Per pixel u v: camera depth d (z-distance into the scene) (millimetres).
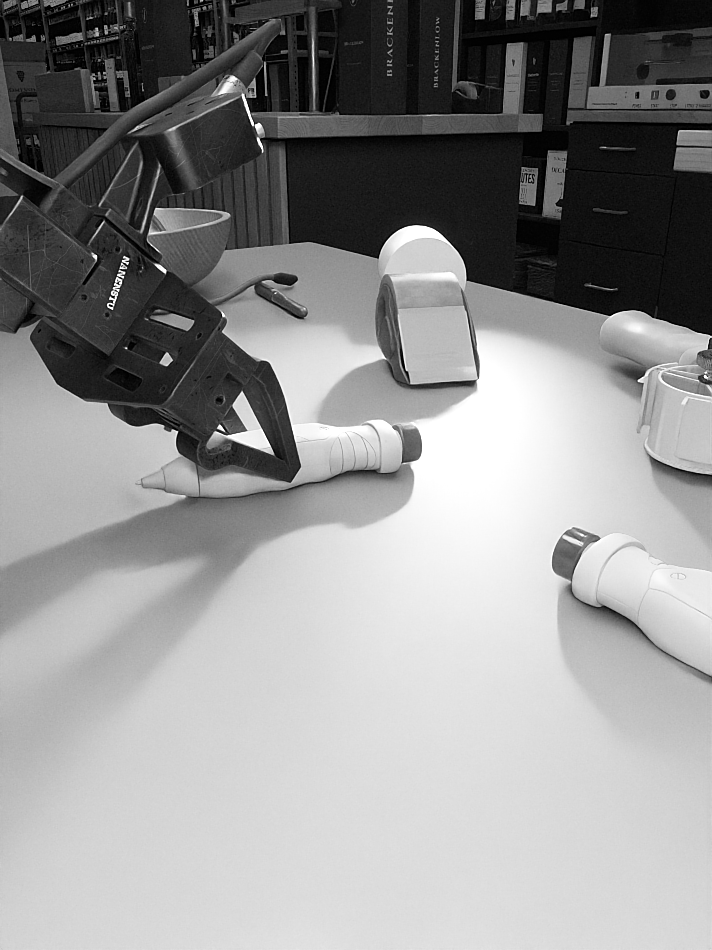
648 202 3047
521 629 311
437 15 1743
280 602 328
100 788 239
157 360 401
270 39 360
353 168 1700
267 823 227
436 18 1744
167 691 278
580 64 3370
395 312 591
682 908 203
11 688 280
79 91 2580
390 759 249
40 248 292
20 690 279
